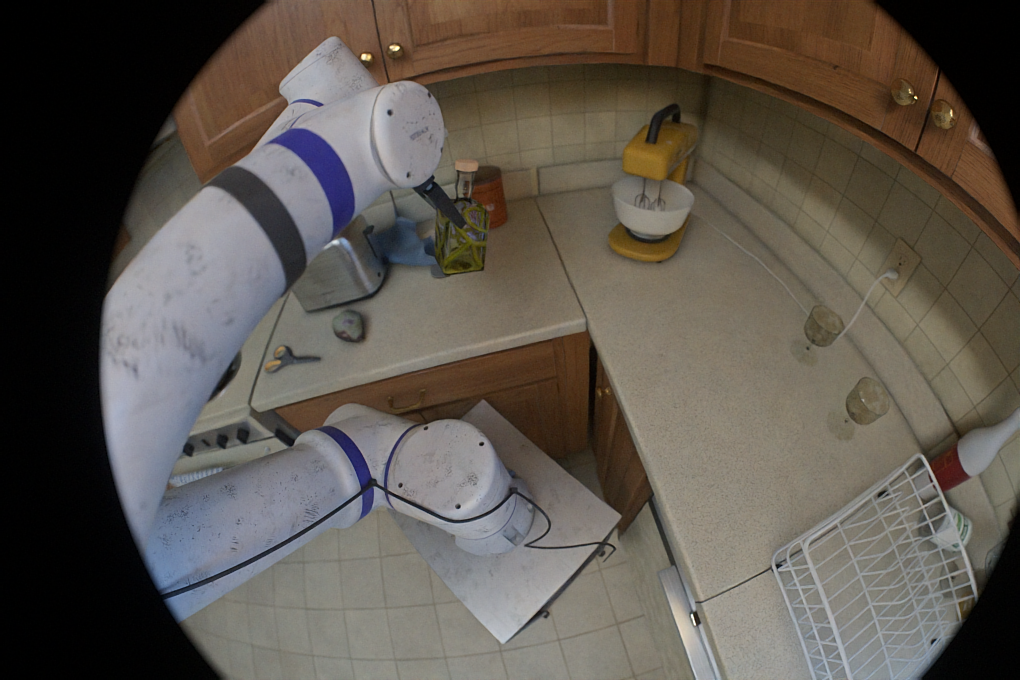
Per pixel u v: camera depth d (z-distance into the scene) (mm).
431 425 479
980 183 142
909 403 511
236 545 207
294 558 1129
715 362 639
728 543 436
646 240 827
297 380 641
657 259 815
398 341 698
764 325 696
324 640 917
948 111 130
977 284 311
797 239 760
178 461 610
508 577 584
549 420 1058
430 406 853
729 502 475
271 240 142
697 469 512
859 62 218
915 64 144
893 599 320
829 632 321
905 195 418
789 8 254
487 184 843
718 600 386
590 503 675
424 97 222
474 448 457
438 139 261
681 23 485
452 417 916
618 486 940
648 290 768
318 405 705
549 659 966
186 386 103
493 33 455
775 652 322
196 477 610
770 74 365
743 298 750
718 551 430
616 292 766
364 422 484
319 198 170
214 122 338
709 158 1026
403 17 373
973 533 308
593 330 700
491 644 998
